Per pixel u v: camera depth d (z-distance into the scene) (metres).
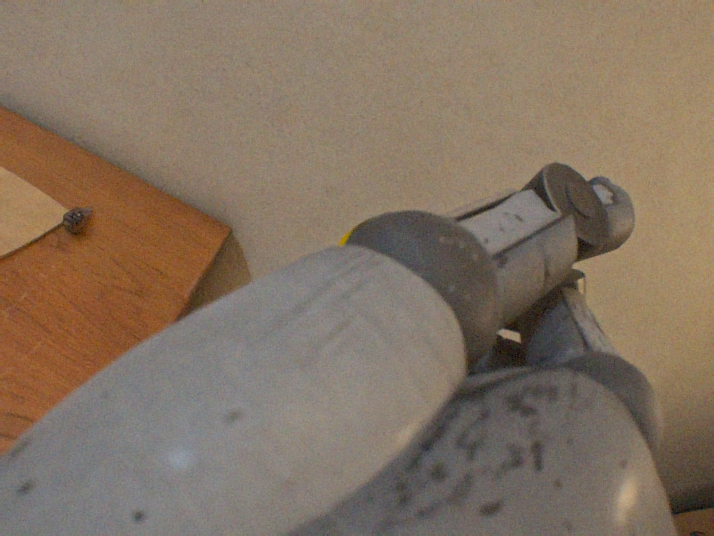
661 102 0.315
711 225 0.388
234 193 0.397
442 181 0.384
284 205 0.404
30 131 0.322
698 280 0.436
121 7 0.285
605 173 0.365
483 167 0.374
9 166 0.272
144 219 0.335
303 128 0.359
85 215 0.275
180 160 0.377
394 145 0.366
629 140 0.341
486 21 0.294
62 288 0.225
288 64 0.325
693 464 0.734
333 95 0.341
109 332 0.228
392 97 0.341
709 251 0.409
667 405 0.600
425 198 0.395
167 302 0.281
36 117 0.342
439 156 0.370
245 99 0.343
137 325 0.248
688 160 0.345
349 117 0.353
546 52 0.303
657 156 0.347
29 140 0.311
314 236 0.423
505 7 0.284
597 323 0.064
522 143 0.357
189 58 0.318
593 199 0.058
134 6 0.285
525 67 0.314
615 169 0.361
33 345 0.184
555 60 0.306
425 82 0.331
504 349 0.094
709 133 0.328
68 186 0.300
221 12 0.294
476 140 0.359
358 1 0.291
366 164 0.378
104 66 0.315
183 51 0.314
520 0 0.278
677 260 0.419
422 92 0.337
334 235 0.421
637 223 0.394
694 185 0.361
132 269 0.282
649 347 0.509
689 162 0.346
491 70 0.320
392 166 0.378
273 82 0.335
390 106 0.346
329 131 0.361
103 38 0.300
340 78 0.332
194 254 0.341
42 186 0.279
